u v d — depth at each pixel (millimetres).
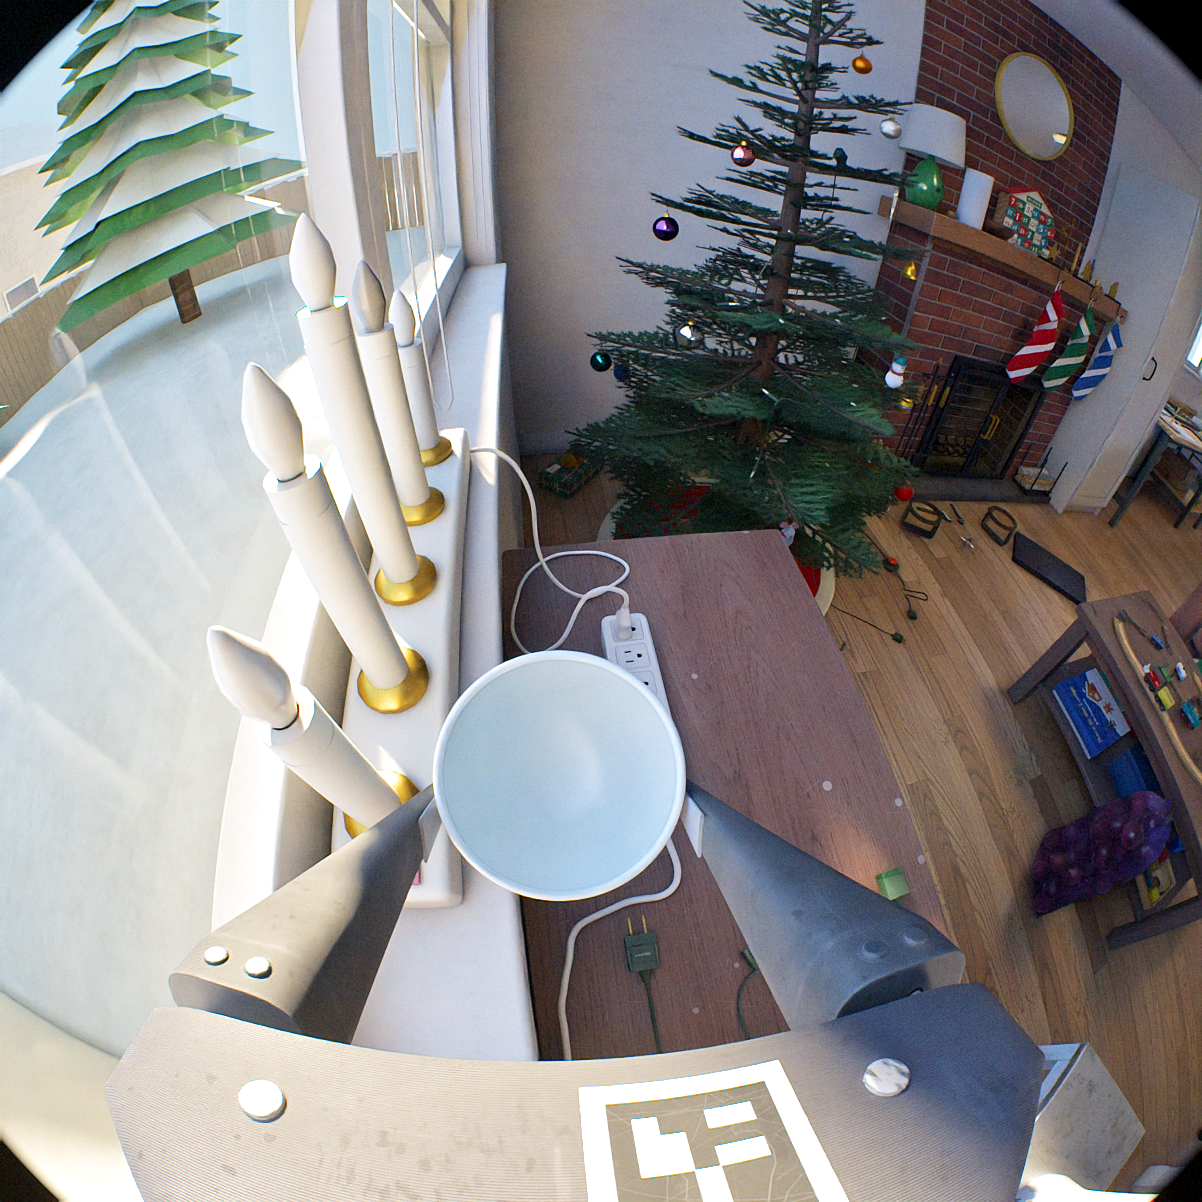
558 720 199
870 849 442
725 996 359
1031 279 1320
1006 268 1300
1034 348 1510
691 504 1424
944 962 58
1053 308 1317
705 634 611
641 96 1074
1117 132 751
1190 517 2531
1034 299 1403
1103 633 1020
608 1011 352
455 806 153
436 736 255
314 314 172
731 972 373
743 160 693
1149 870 831
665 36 892
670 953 386
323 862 94
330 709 270
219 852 177
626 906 414
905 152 1186
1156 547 2118
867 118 1098
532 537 1822
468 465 444
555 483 1947
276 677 128
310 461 166
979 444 1998
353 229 309
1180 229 772
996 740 1319
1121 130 728
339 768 164
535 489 2003
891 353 1697
